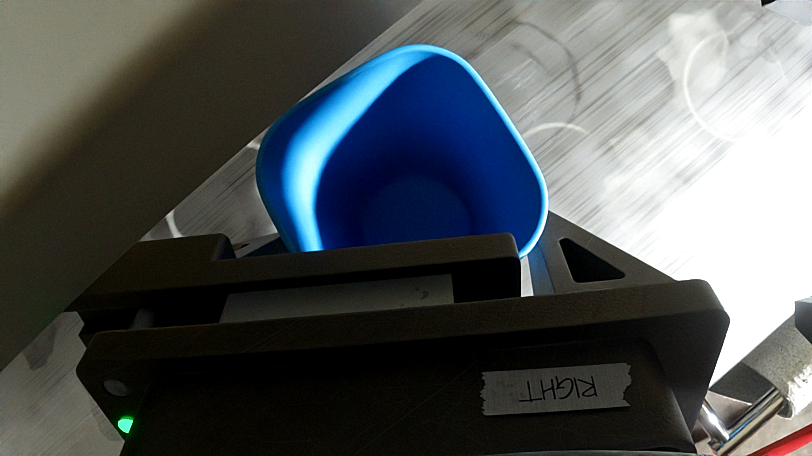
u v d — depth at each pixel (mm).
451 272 97
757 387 490
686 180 414
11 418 443
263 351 84
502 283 99
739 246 412
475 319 85
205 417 80
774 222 410
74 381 439
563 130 418
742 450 1267
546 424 73
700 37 412
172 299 101
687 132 413
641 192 416
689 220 414
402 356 85
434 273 97
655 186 415
